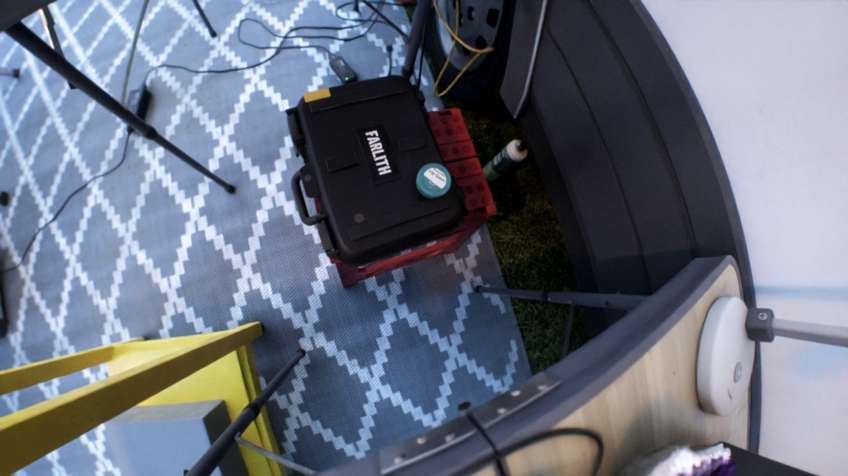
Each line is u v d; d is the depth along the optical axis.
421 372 0.757
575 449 0.113
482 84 0.675
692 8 0.177
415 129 0.327
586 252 0.452
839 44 0.079
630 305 0.306
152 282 0.575
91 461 0.403
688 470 0.091
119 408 0.174
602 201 0.373
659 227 0.294
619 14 0.243
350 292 0.738
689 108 0.217
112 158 0.565
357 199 0.296
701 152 0.221
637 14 0.224
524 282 0.892
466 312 0.820
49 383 0.398
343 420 0.675
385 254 0.320
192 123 0.660
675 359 0.142
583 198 0.408
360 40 0.857
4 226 0.389
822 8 0.079
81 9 0.522
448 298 0.810
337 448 0.656
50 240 0.464
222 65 0.707
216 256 0.646
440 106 0.882
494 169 0.831
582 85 0.336
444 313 0.801
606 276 0.403
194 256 0.625
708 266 0.184
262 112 0.731
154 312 0.566
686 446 0.094
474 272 0.846
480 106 0.770
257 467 0.469
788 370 0.166
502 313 0.853
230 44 0.722
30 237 0.432
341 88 0.309
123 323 0.528
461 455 0.102
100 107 0.557
